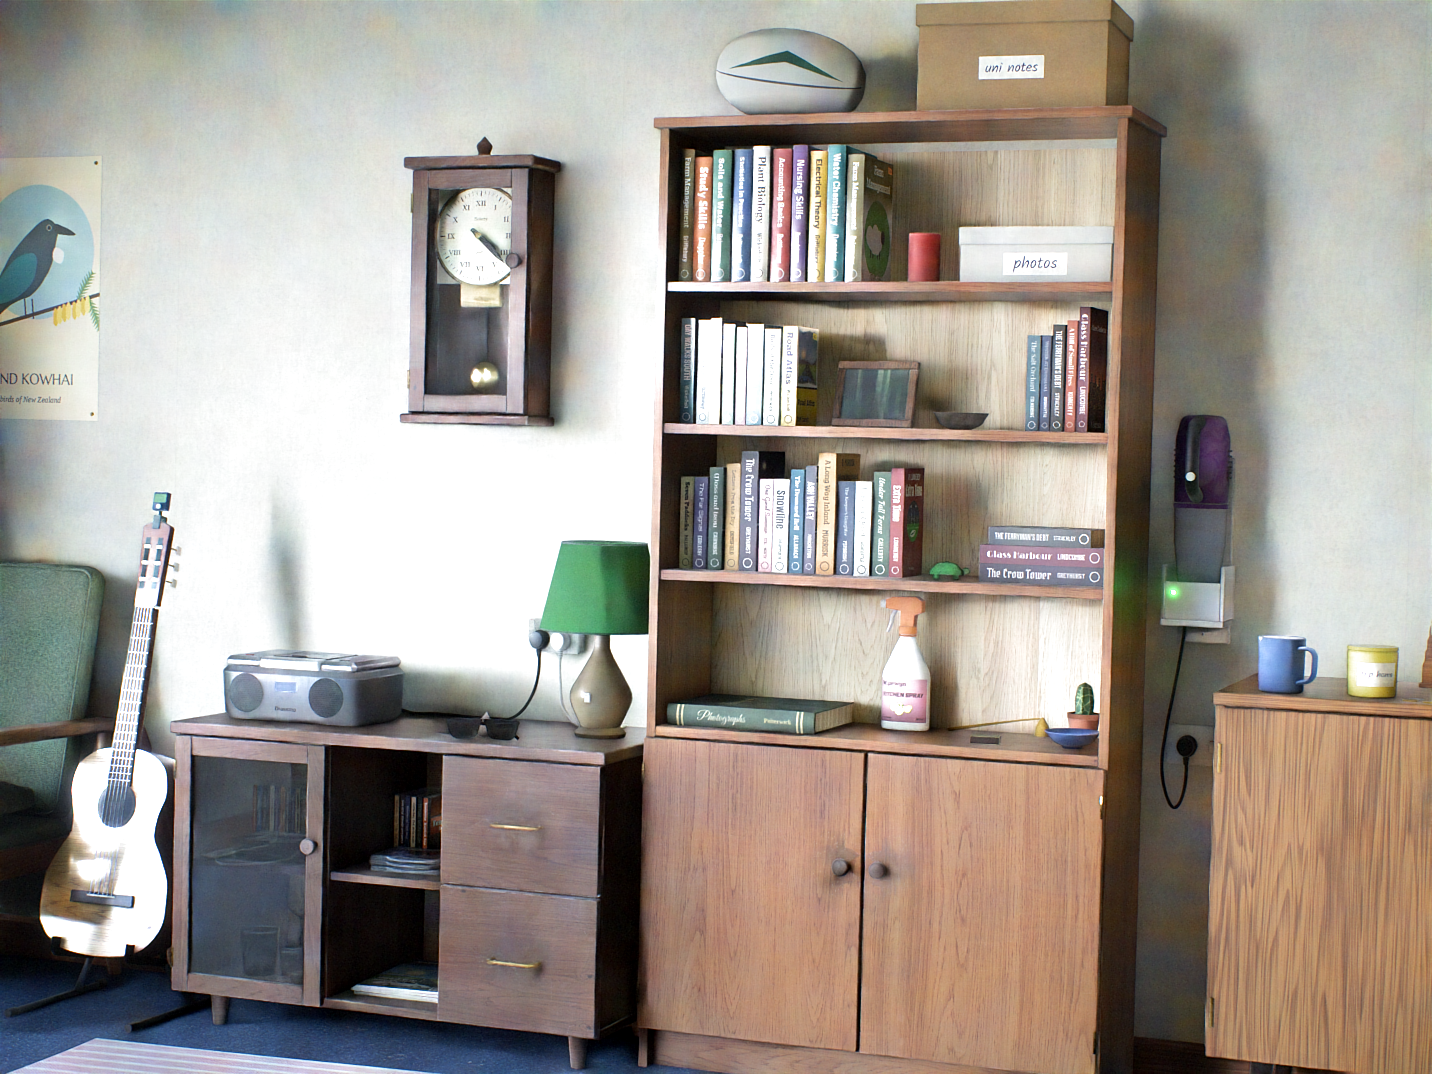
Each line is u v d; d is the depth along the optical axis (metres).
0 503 5.791
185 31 5.582
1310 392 4.716
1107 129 4.687
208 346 5.580
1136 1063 4.851
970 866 4.631
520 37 5.287
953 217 4.931
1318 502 4.716
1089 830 4.549
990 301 4.908
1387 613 4.675
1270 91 4.730
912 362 4.844
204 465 5.591
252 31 5.520
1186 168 4.790
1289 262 4.724
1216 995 4.358
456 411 5.224
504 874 4.845
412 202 5.245
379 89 5.411
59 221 5.712
